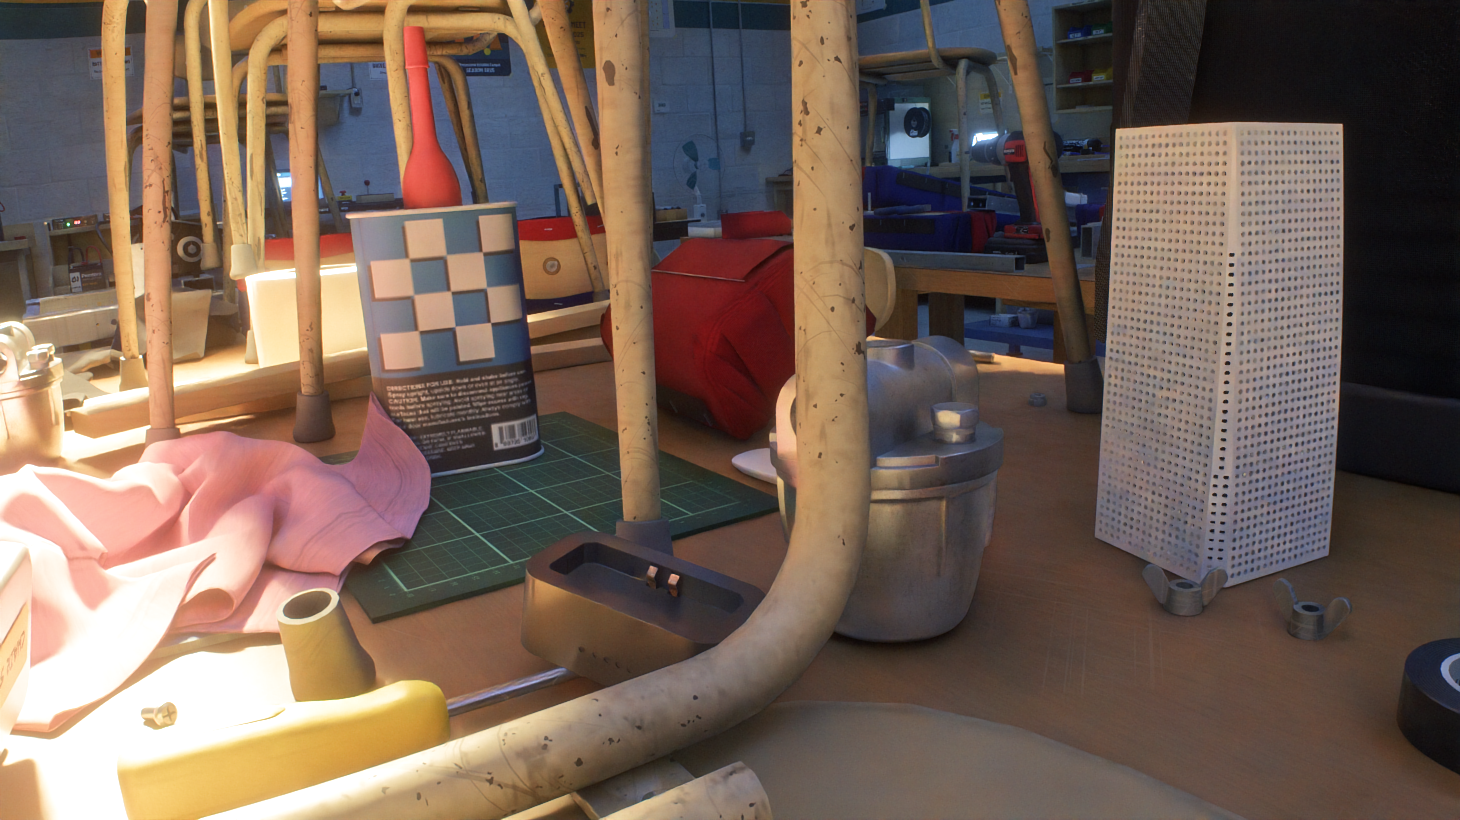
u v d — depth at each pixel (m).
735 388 0.643
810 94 0.281
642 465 0.404
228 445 0.529
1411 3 0.442
